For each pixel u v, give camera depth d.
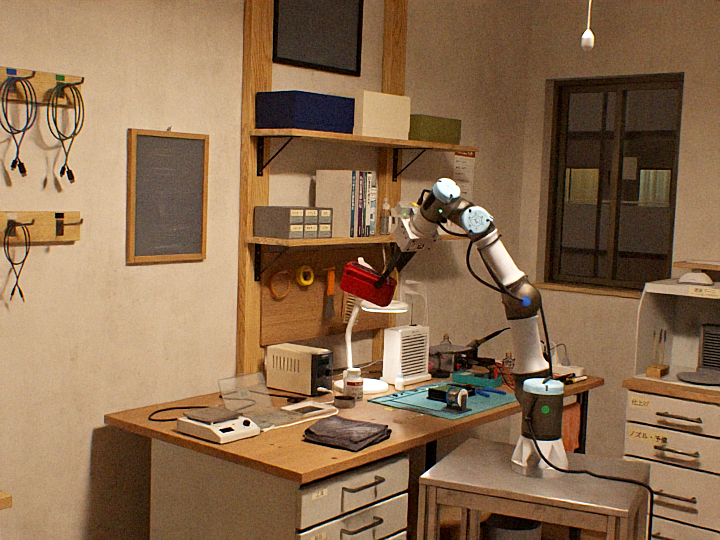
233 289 2.845
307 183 3.060
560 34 3.981
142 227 2.551
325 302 3.099
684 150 3.671
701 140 3.628
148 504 2.660
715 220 3.609
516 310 2.114
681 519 3.142
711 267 3.389
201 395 2.720
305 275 3.012
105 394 2.515
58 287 2.376
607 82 3.937
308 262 3.018
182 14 2.608
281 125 2.727
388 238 3.057
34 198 2.304
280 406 2.618
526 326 2.208
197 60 2.663
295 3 2.933
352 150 3.221
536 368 2.207
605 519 1.911
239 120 2.806
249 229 2.820
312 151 3.065
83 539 2.499
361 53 3.215
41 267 2.334
